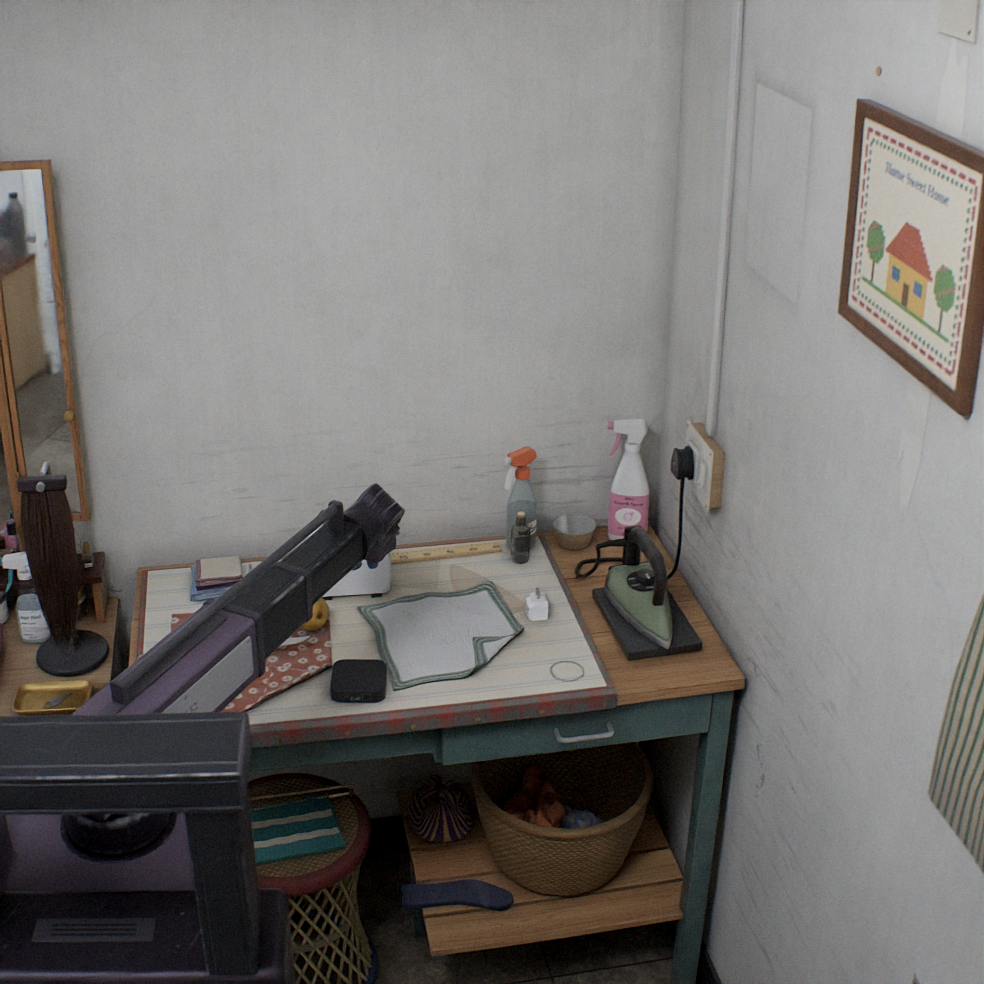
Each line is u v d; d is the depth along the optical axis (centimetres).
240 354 257.8
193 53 232.3
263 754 228.4
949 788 146.9
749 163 220.9
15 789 131.6
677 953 269.6
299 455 269.0
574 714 234.9
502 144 250.1
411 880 285.2
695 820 253.4
